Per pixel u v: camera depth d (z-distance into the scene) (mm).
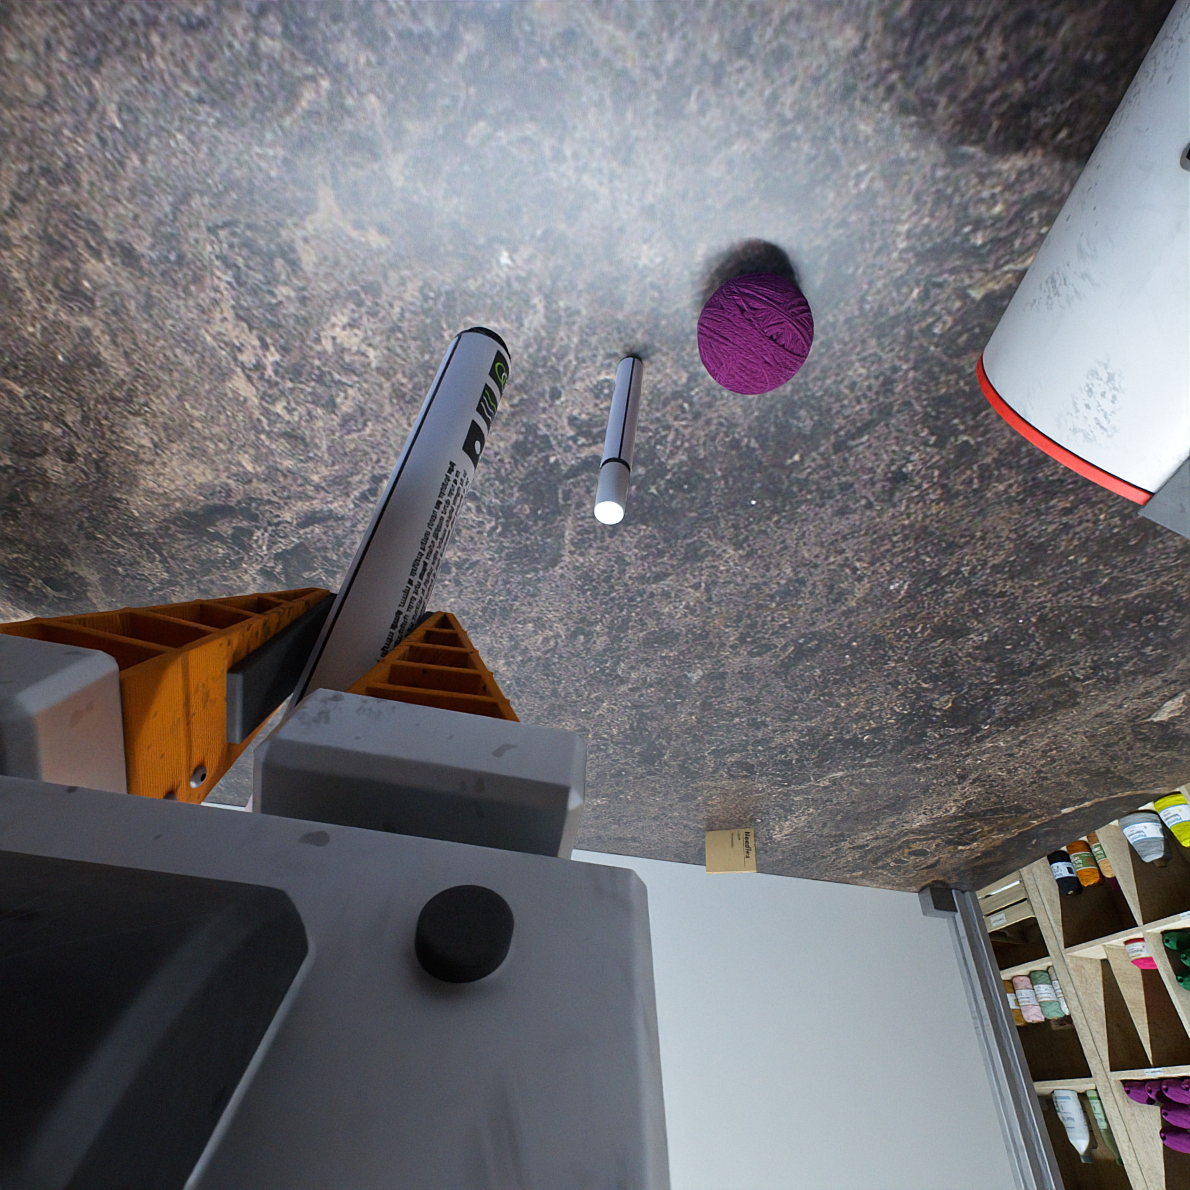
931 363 337
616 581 489
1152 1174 1739
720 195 285
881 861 895
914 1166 754
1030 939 2591
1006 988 2409
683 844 905
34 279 341
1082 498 396
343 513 456
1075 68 243
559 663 581
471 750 55
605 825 874
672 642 543
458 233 306
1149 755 622
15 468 448
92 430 416
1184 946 1792
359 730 54
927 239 292
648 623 526
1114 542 420
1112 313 137
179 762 73
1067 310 147
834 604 489
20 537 505
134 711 63
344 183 294
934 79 249
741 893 945
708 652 550
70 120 283
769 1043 819
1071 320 146
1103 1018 1998
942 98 253
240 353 365
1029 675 539
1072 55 240
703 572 474
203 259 325
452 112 270
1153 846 1928
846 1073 808
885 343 331
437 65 258
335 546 484
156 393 390
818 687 577
